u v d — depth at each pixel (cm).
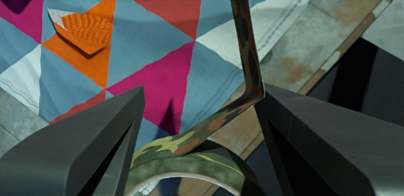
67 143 8.9
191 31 20.8
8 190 8.2
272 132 11.1
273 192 88.1
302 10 18.4
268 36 19.2
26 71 26.1
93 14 23.0
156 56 21.9
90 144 8.9
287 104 9.8
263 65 19.7
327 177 7.4
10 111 27.6
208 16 20.3
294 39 18.9
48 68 25.3
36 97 26.2
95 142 9.2
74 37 23.5
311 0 18.1
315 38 18.5
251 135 20.8
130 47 22.5
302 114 8.9
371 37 81.5
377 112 75.9
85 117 10.8
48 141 9.1
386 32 80.2
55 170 7.8
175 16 21.0
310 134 8.1
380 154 6.5
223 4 19.8
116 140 11.0
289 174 10.0
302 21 18.5
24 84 26.4
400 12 78.5
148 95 22.7
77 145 8.7
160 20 21.4
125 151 12.2
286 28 18.8
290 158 10.3
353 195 6.4
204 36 20.6
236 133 21.1
